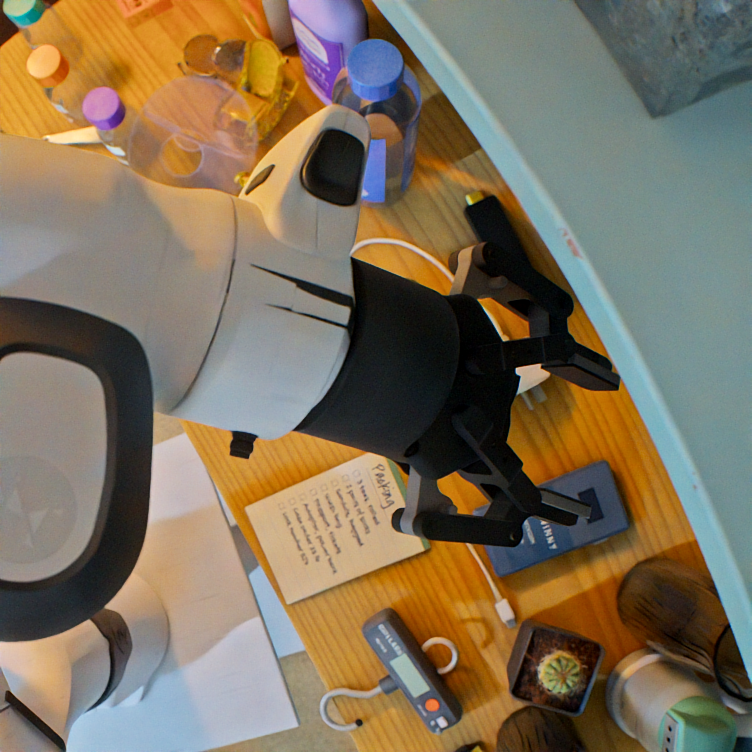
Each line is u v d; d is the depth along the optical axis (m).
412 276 0.598
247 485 0.691
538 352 0.284
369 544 0.661
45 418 0.208
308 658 1.473
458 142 0.554
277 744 1.536
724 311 0.162
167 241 0.218
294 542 0.684
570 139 0.166
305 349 0.235
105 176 0.211
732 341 0.163
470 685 0.661
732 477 0.171
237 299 0.223
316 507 0.670
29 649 0.586
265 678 0.767
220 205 0.225
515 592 0.629
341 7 0.425
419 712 0.651
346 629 0.690
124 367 0.213
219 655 0.778
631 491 0.574
